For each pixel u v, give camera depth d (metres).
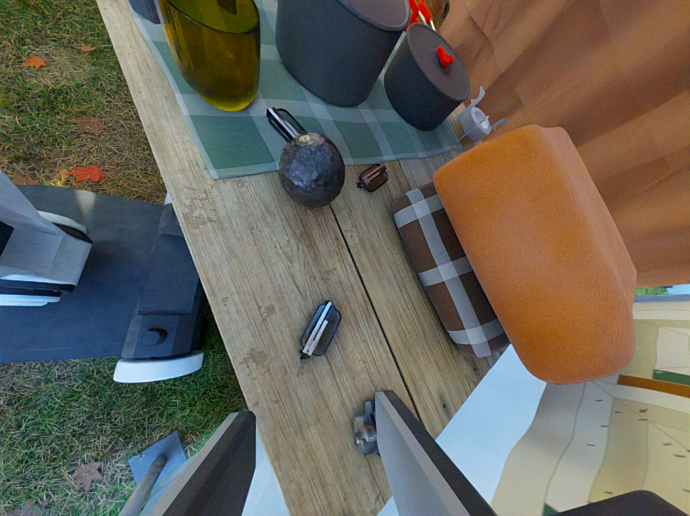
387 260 0.289
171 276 0.612
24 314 0.489
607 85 0.359
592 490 0.185
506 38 0.459
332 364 0.222
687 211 0.338
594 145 0.405
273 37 0.292
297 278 0.227
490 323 0.267
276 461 0.181
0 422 0.532
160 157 0.197
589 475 0.197
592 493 0.184
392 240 0.302
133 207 0.628
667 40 0.307
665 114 0.336
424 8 0.385
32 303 0.421
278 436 0.186
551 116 0.424
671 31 0.303
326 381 0.215
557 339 0.186
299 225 0.243
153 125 0.201
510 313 0.203
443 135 0.434
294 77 0.287
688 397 0.219
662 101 0.338
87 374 0.611
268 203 0.233
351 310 0.247
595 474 0.197
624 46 0.344
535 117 0.447
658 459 0.191
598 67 0.369
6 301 0.394
